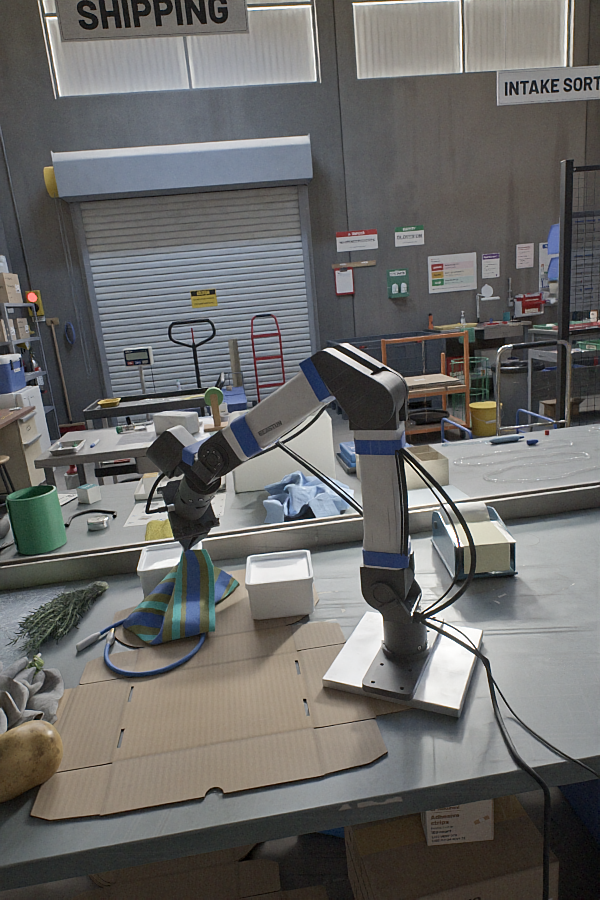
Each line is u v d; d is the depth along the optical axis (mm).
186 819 626
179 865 1170
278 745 713
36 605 1131
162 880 1142
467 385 5224
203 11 3420
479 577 1065
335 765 675
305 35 6489
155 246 6661
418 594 844
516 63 6830
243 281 6879
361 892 992
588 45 6796
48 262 6613
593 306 3653
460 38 6676
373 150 6764
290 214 6765
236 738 732
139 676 872
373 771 665
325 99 6571
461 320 7187
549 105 6890
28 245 6545
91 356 6918
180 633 949
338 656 855
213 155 6164
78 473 3417
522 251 7262
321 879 1127
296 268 6916
